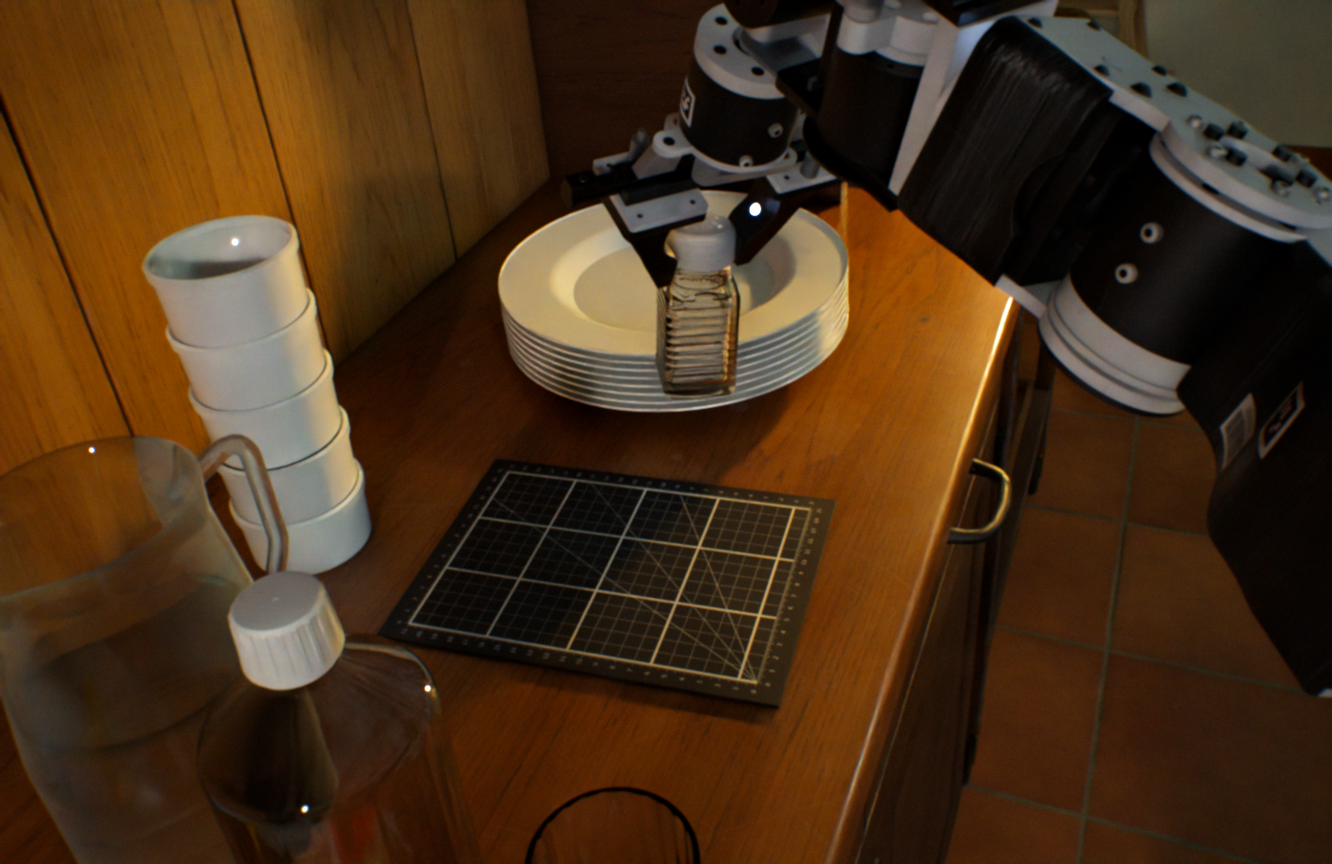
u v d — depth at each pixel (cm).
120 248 72.9
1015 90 37.9
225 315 63.1
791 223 95.1
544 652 66.2
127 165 72.5
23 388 68.0
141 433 76.8
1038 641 188.4
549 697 63.7
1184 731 171.5
